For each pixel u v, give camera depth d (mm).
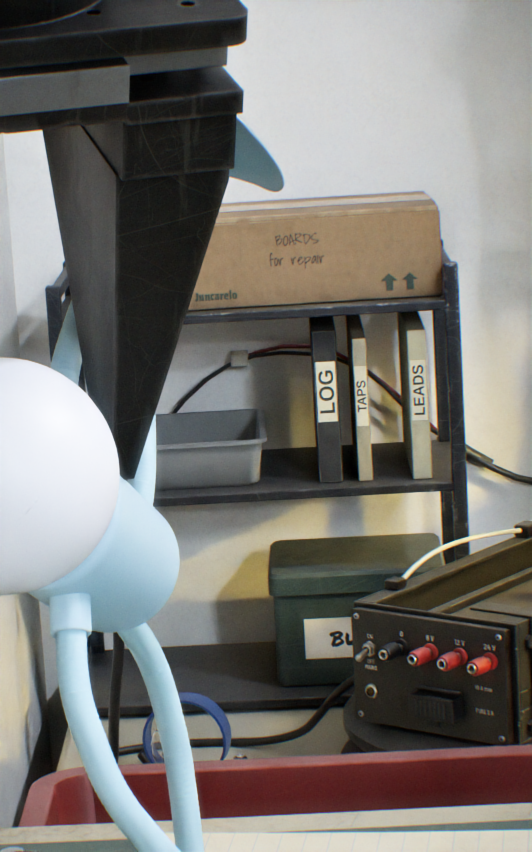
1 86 474
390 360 2181
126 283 513
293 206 2010
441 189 2147
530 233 2150
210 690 2055
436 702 1695
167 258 513
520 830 840
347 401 2190
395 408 2189
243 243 1961
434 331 2116
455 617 1697
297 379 2189
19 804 2009
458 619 1696
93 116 484
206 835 859
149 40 479
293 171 2151
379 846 837
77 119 483
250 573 2228
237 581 2230
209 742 1940
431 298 1956
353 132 2141
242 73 2137
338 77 2132
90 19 480
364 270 1961
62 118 482
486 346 2173
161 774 1153
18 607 2080
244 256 1963
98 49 477
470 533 2208
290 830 890
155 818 1157
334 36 2125
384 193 2081
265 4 2123
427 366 2180
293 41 2128
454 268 1936
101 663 2159
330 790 1149
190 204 509
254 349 2186
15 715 2016
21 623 2095
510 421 2185
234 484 2008
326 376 1981
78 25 477
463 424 1961
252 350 2186
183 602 2237
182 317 522
